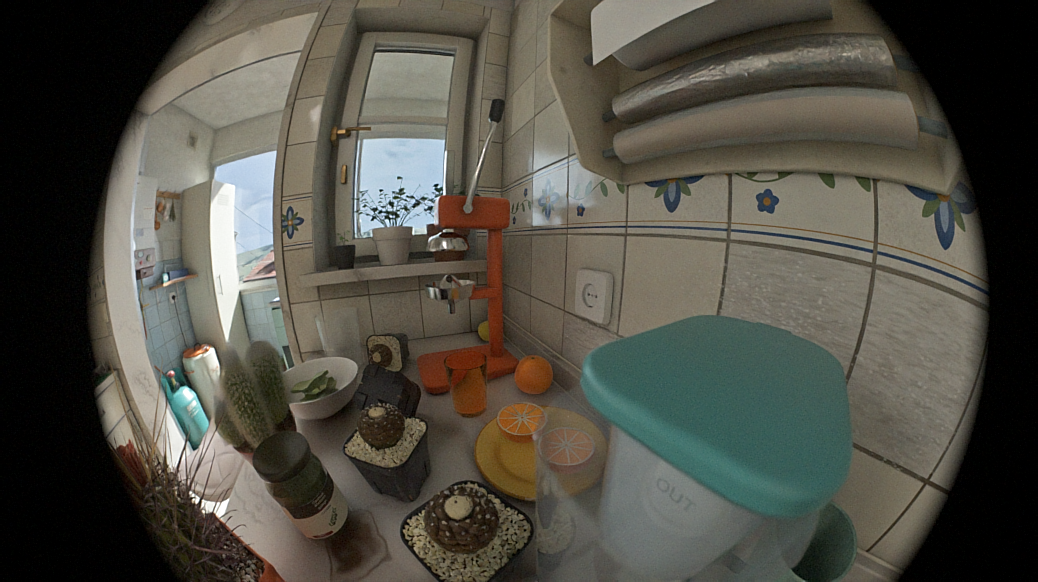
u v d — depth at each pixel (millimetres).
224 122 751
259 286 1470
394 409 247
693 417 57
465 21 526
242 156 1066
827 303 130
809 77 67
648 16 109
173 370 535
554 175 480
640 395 70
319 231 560
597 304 396
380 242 581
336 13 286
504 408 368
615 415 70
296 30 265
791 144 123
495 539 144
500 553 135
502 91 644
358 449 213
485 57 580
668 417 59
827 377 63
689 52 170
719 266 226
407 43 527
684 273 267
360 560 139
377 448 223
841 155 85
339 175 584
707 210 228
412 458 226
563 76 237
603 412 74
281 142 384
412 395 351
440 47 592
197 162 654
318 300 561
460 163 755
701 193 230
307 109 395
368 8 334
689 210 248
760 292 189
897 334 67
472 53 666
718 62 118
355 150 599
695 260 252
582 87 251
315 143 445
